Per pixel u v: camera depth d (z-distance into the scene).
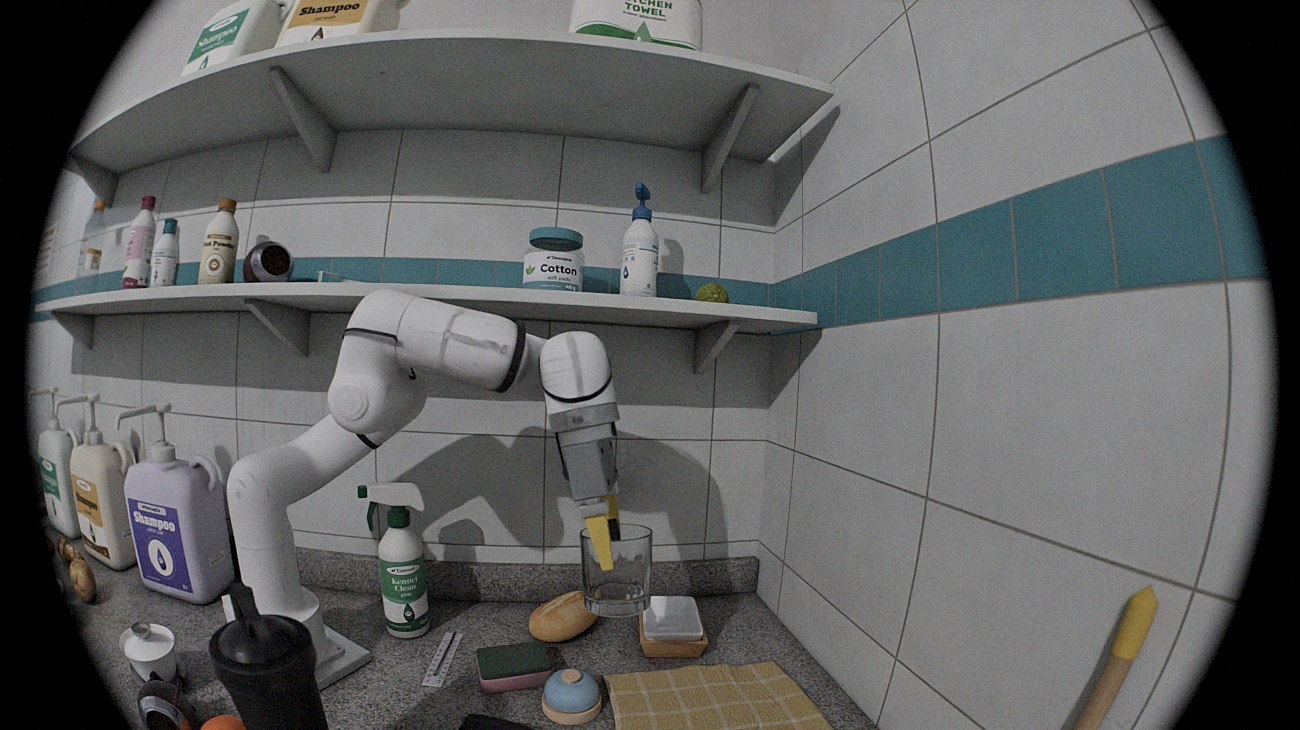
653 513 0.792
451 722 0.417
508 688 0.491
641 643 0.580
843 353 0.597
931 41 0.384
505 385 0.463
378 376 0.434
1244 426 0.113
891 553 0.471
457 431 0.722
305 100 0.525
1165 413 0.186
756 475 0.828
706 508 0.811
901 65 0.443
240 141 0.600
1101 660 0.196
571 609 0.630
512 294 0.542
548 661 0.525
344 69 0.479
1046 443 0.291
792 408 0.735
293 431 0.663
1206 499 0.141
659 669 0.567
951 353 0.405
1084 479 0.251
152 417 0.588
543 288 0.600
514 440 0.741
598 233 0.757
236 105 0.484
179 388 0.605
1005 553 0.318
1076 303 0.265
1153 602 0.160
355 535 0.690
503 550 0.742
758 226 0.814
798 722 0.447
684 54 0.513
